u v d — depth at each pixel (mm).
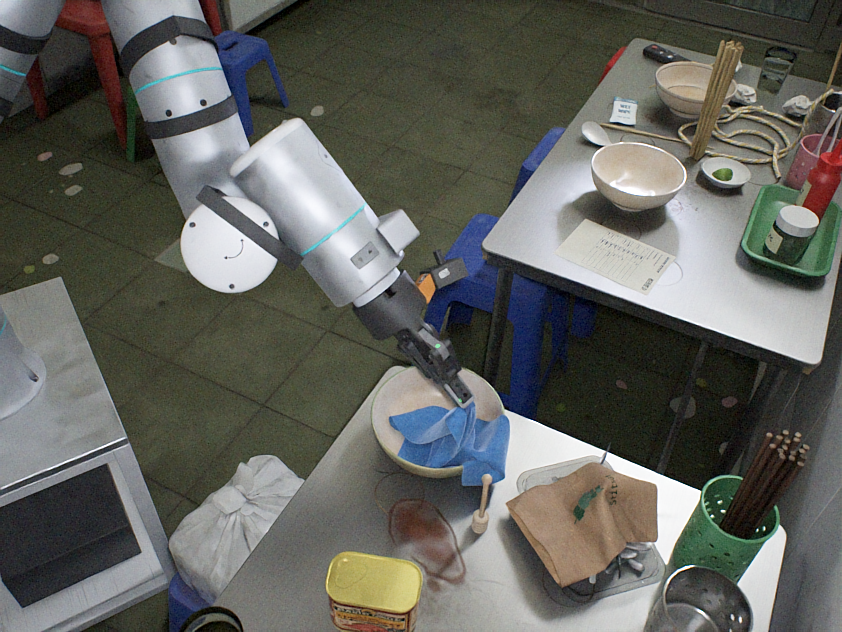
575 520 936
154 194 2523
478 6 3672
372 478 1008
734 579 891
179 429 1858
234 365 2009
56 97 2937
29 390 1124
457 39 3412
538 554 926
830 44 3451
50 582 1306
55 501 1347
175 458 1798
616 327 2160
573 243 1370
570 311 2199
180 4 843
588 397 1975
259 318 2135
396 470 1018
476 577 915
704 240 1391
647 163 1494
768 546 958
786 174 1553
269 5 3260
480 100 3036
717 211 1455
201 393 1939
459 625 874
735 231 1413
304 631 862
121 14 832
